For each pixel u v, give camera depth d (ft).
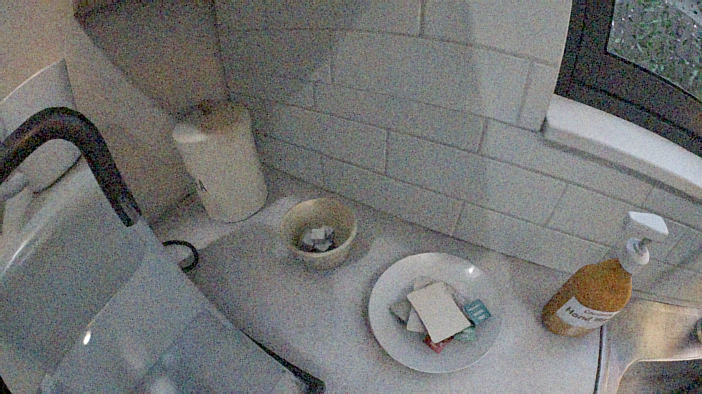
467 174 0.901
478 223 0.986
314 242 0.971
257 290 0.859
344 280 0.924
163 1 0.793
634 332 0.560
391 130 0.959
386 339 0.700
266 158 1.457
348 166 1.163
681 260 0.532
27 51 0.265
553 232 0.835
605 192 0.660
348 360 0.675
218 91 1.272
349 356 0.687
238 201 1.078
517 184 0.822
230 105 1.057
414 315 0.747
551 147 0.702
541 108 0.664
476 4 0.606
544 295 0.821
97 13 0.526
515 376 0.584
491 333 0.691
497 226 0.949
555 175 0.736
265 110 1.243
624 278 0.481
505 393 0.542
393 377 0.630
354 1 0.758
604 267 0.553
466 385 0.589
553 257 0.885
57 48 0.409
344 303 0.846
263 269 0.938
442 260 0.946
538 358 0.619
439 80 0.778
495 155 0.813
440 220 1.073
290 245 0.879
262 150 1.436
